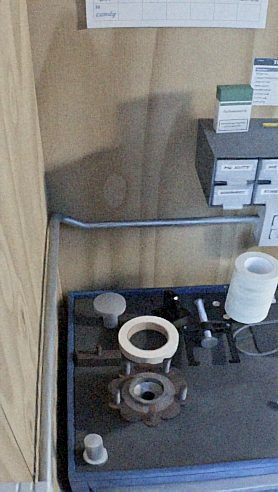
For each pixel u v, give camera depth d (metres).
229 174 0.861
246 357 1.039
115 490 0.865
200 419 0.929
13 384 0.544
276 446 0.882
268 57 0.861
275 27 0.820
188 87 0.896
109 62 0.853
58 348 1.075
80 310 1.138
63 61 0.845
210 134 0.891
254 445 0.885
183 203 1.084
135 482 0.857
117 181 1.032
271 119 0.943
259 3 0.783
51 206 1.065
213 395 0.970
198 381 0.995
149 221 1.089
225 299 1.164
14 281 0.600
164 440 0.896
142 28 0.812
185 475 0.849
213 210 1.102
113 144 0.971
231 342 1.043
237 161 0.846
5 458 0.464
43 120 0.923
